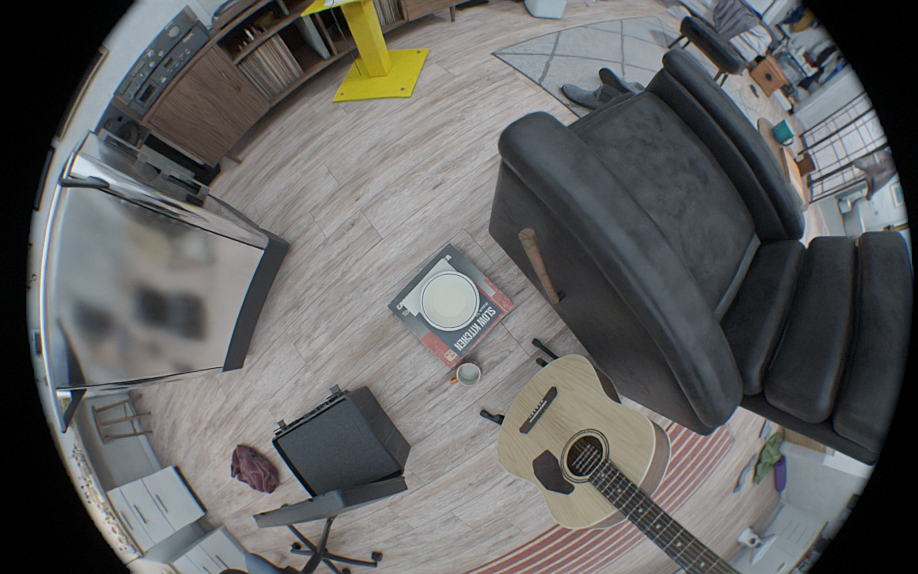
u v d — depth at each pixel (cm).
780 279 37.7
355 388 93.7
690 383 35.2
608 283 43.6
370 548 84.8
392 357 94.8
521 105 105.1
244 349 82.1
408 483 89.4
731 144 47.0
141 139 42.9
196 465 87.3
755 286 44.9
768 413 28.6
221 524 81.8
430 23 114.0
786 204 38.3
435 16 115.1
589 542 83.3
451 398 93.1
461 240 98.7
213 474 87.3
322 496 43.3
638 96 57.5
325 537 75.3
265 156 105.2
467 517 87.4
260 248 74.4
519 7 116.3
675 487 85.1
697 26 73.6
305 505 43.3
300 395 93.4
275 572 40.1
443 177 101.4
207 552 47.8
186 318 49.7
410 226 99.6
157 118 39.6
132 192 21.3
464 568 83.3
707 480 84.5
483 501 88.3
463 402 92.9
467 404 92.8
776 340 32.5
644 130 53.2
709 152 53.2
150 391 92.0
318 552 71.8
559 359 74.1
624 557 80.8
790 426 21.4
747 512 76.1
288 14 55.8
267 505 86.4
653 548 80.3
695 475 85.1
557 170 36.9
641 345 45.7
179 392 92.7
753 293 44.5
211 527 80.2
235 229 59.2
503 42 110.7
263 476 83.9
